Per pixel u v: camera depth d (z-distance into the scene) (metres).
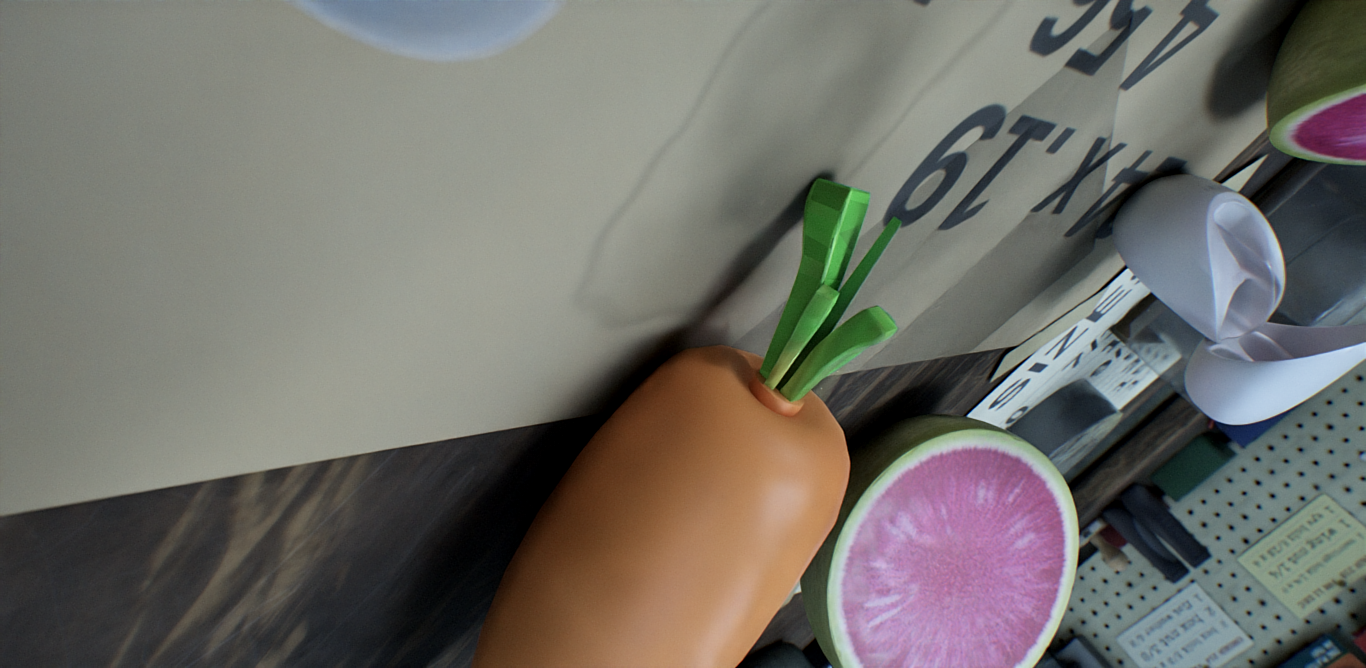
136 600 0.137
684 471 0.156
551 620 0.167
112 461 0.113
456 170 0.111
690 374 0.163
